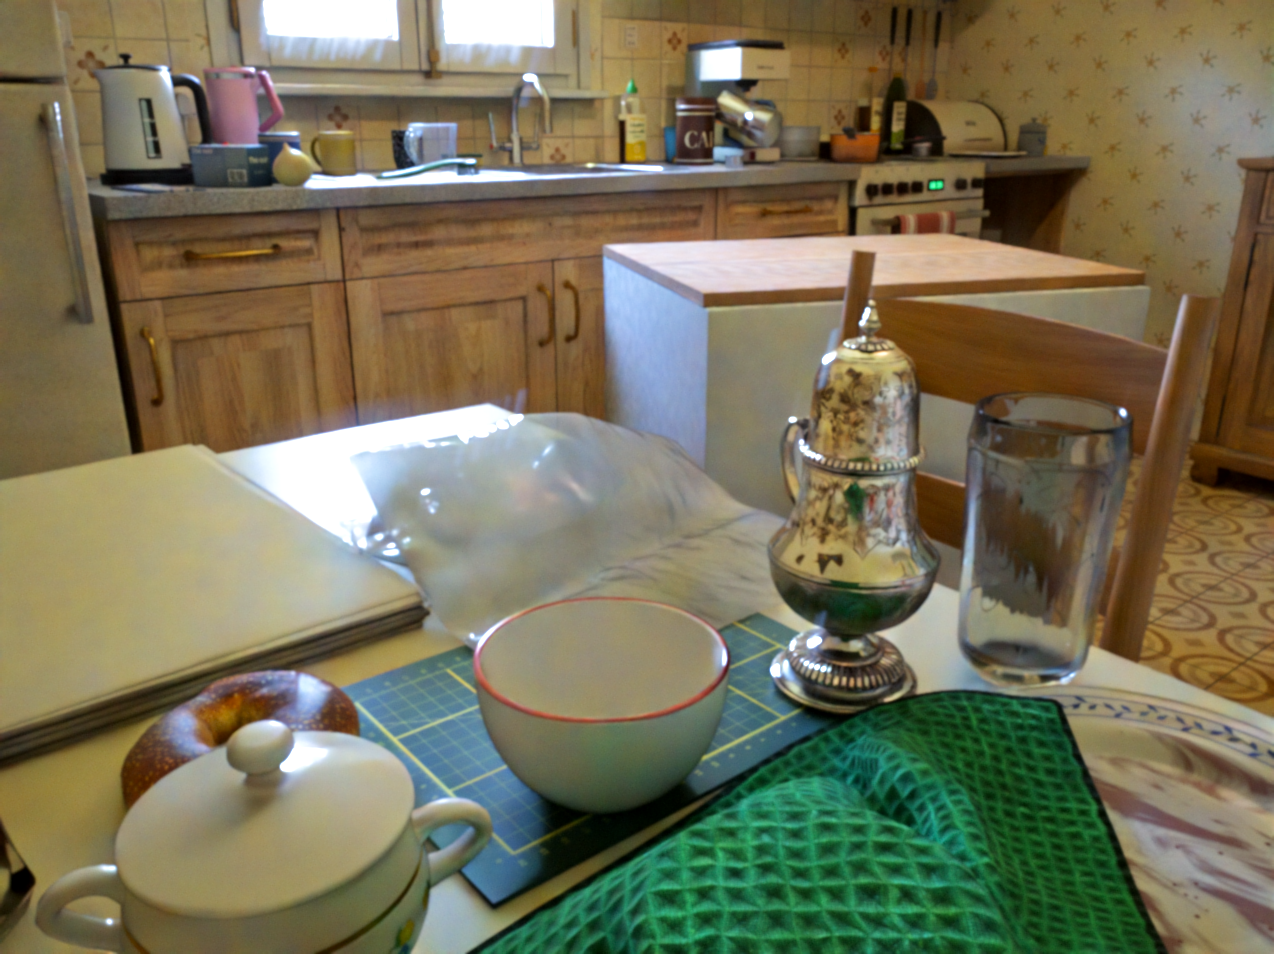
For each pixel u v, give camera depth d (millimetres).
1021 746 442
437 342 2232
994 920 235
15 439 1719
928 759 411
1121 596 815
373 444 907
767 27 3310
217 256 1864
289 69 2453
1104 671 532
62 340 1724
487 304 2291
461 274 2224
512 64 2784
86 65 2190
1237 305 2858
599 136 3026
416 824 327
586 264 2418
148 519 687
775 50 2845
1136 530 801
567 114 2941
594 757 379
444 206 2159
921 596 471
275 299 1992
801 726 478
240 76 2135
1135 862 386
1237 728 449
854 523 461
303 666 538
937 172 3087
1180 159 3322
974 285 1603
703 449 1552
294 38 2424
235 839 290
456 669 528
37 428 1735
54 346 1719
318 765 322
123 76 1938
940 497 985
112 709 480
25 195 1639
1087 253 3631
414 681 517
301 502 770
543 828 410
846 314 1035
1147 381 797
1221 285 3303
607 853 401
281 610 559
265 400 2032
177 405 1930
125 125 1957
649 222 2501
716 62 2872
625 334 1935
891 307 1004
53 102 1630
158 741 426
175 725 439
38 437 1740
